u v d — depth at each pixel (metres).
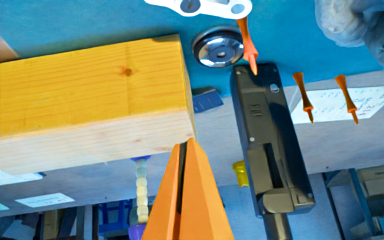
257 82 0.388
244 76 0.390
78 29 0.317
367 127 0.623
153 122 0.307
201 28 0.337
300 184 0.336
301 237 3.411
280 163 0.344
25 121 0.306
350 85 0.478
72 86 0.318
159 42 0.331
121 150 0.350
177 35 0.333
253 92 0.382
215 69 0.401
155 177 0.720
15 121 0.307
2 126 0.306
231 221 3.514
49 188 0.697
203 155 0.134
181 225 0.101
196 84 0.424
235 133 0.572
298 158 0.348
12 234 3.562
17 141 0.306
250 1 0.287
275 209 0.318
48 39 0.324
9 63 0.338
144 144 0.345
